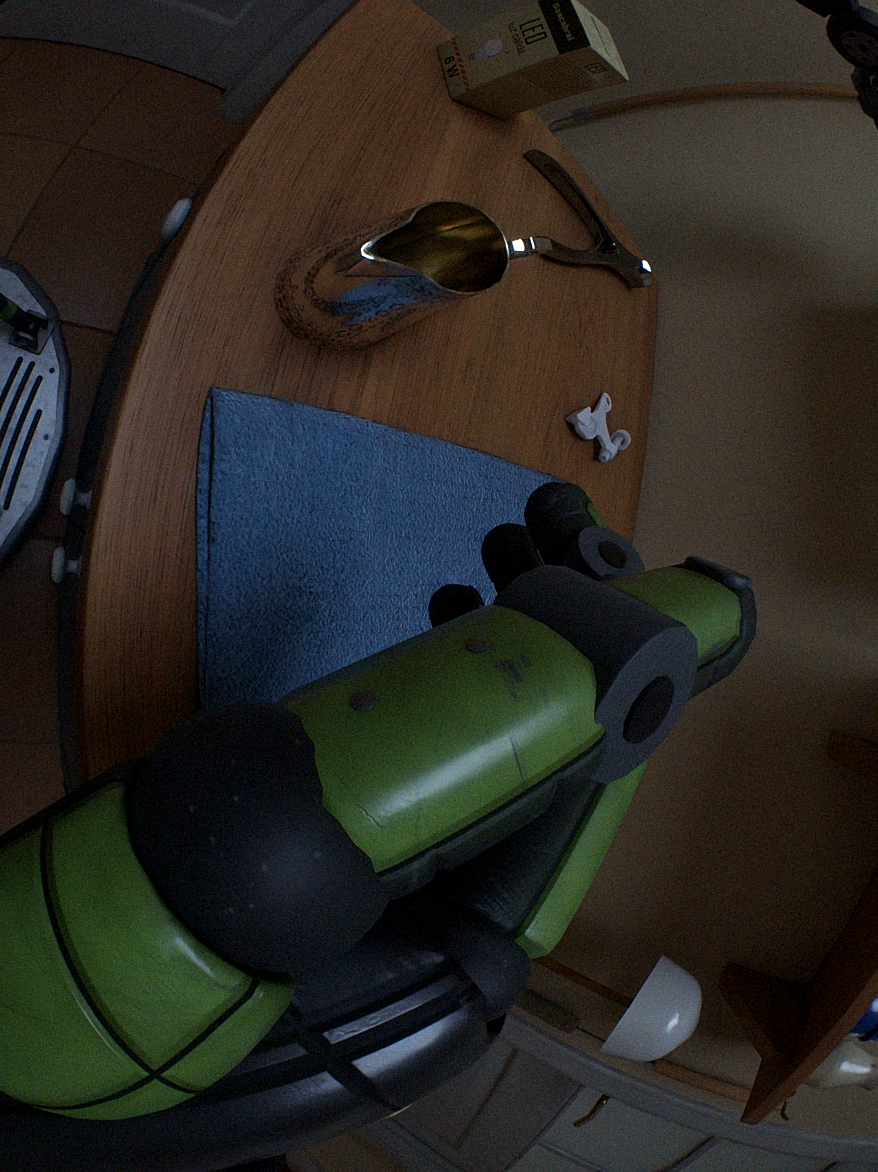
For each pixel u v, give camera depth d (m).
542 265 0.307
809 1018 0.250
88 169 0.438
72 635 0.403
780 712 0.409
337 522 0.219
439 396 0.262
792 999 0.304
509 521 0.318
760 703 0.425
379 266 0.138
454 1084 0.722
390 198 0.198
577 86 0.179
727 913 0.410
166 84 0.432
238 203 0.143
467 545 0.292
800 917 0.352
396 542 0.249
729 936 0.401
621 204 0.529
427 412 0.258
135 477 0.152
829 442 0.379
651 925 0.466
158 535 0.165
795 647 0.404
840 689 0.368
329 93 0.144
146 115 0.454
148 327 0.138
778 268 0.392
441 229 0.175
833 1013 0.209
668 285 0.493
